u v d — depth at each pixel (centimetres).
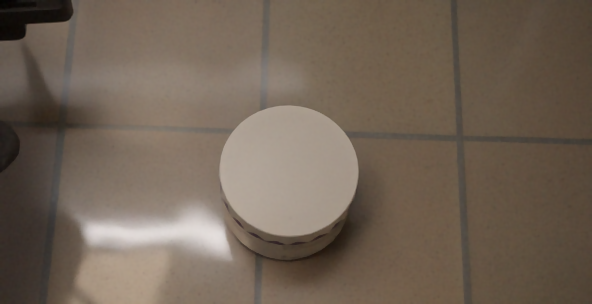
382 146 66.9
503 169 66.6
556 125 67.9
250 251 63.9
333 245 64.3
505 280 63.8
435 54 69.5
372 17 70.4
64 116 66.8
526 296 63.5
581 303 63.5
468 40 70.0
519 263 64.3
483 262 64.2
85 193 64.9
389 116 67.7
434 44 69.8
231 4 70.3
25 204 64.5
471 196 65.8
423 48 69.6
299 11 70.3
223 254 63.8
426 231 64.8
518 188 66.1
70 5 56.7
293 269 63.6
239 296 62.8
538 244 64.8
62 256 63.3
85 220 64.3
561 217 65.5
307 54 69.1
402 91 68.4
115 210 64.6
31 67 68.0
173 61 68.6
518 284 63.8
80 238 63.8
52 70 68.0
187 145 66.4
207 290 62.9
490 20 70.6
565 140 67.5
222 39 69.3
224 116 67.2
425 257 64.2
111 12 69.8
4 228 63.9
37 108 66.9
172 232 64.2
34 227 64.0
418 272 63.8
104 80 67.9
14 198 64.6
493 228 65.1
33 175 65.2
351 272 63.7
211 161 66.0
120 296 62.6
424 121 67.6
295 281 63.3
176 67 68.4
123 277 63.0
